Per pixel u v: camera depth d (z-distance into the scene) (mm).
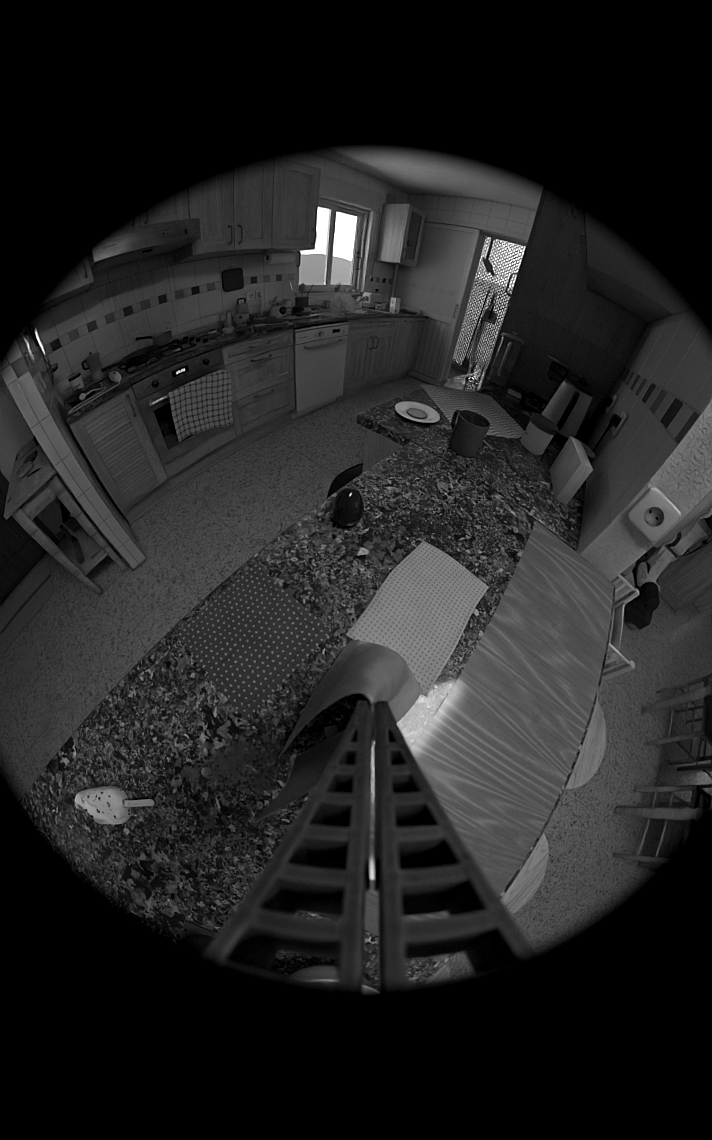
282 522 1610
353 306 1805
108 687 954
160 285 897
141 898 113
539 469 650
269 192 652
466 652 352
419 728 295
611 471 491
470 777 263
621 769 932
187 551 1434
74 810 149
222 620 338
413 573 408
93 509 913
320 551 414
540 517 537
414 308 2436
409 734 291
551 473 641
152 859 153
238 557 1451
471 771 267
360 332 1984
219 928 120
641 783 858
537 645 364
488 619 382
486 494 533
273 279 1456
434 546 442
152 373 980
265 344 1410
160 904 118
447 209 1281
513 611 391
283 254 1174
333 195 1006
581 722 299
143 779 209
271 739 271
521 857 197
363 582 394
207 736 259
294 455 1968
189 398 1238
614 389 744
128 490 1314
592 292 542
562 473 571
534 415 637
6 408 551
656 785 827
